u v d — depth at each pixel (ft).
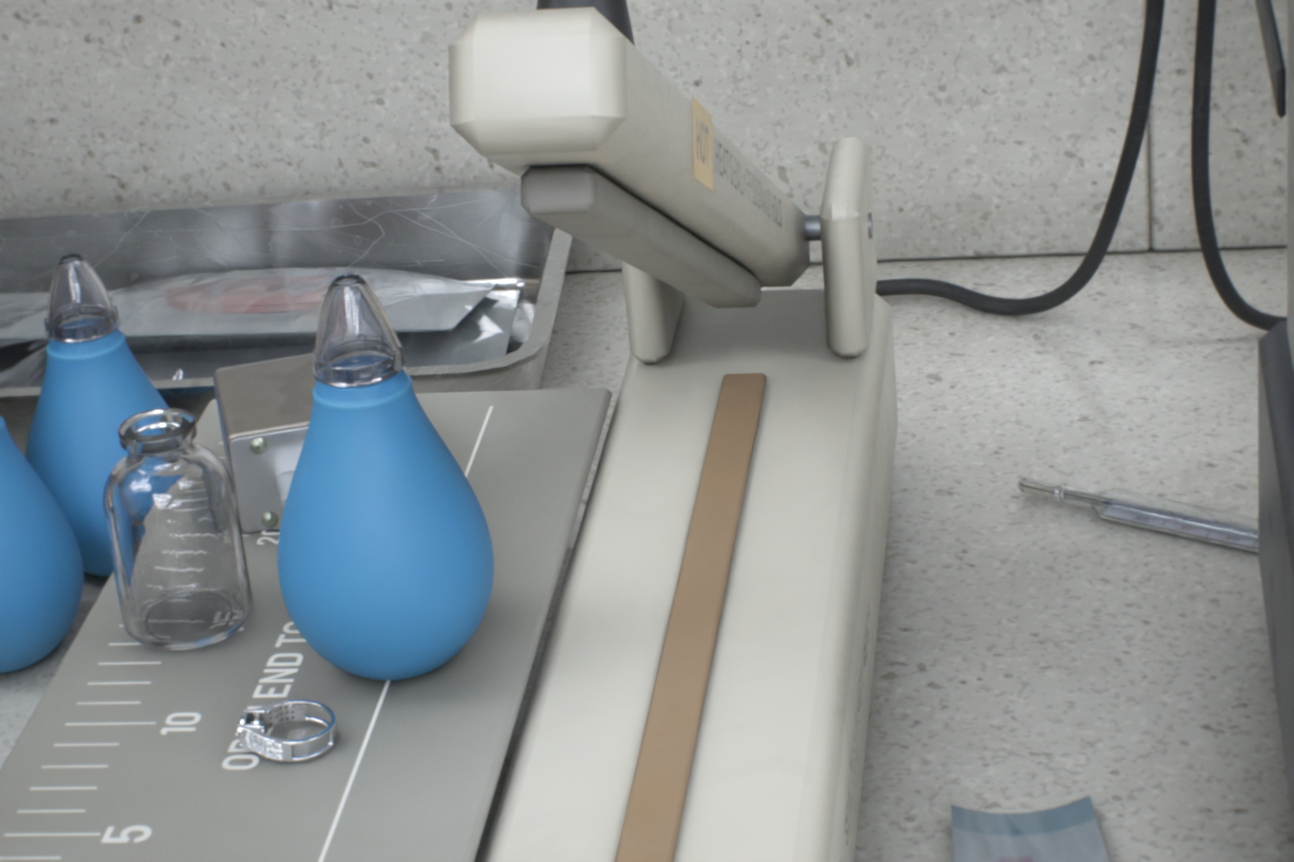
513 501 2.816
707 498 2.764
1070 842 2.585
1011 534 3.106
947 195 3.722
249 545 2.783
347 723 2.480
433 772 2.400
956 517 3.150
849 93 3.681
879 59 3.659
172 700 2.539
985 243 3.743
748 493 2.788
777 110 3.702
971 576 3.034
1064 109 3.657
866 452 2.878
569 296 3.767
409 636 2.463
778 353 3.061
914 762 2.734
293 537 2.470
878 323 3.138
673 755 2.373
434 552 2.450
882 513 2.969
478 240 3.772
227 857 2.316
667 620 2.587
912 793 2.688
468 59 1.892
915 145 3.700
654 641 2.557
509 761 2.796
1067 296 3.533
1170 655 2.862
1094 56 3.625
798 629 2.554
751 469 2.831
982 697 2.824
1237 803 2.629
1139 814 2.627
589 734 2.431
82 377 3.092
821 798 2.342
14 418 3.353
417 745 2.439
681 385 3.012
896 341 3.559
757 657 2.518
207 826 2.358
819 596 2.602
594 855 2.274
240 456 2.771
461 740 2.440
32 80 3.804
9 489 2.945
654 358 3.047
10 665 2.997
